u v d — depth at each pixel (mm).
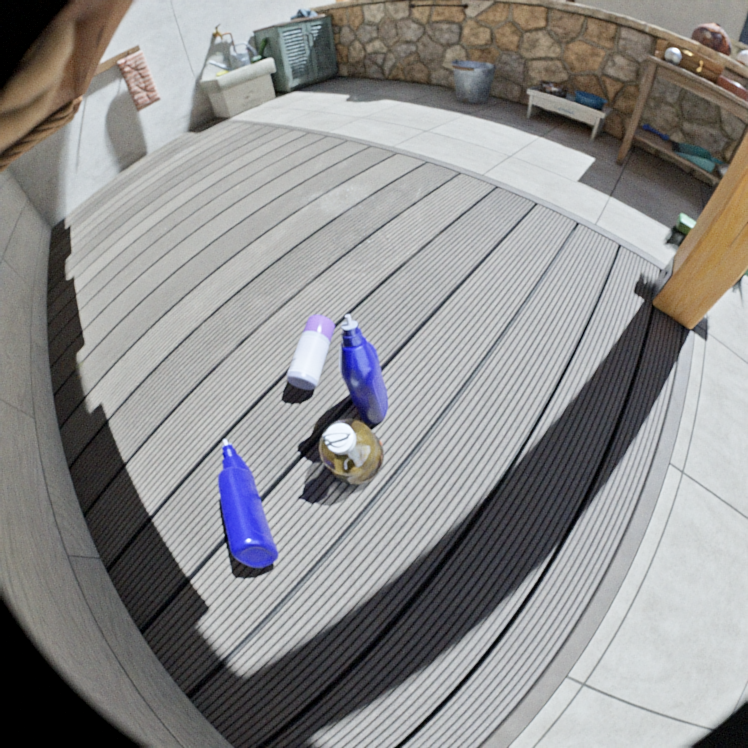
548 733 243
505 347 649
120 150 1445
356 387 432
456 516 473
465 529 482
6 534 188
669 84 986
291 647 345
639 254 823
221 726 234
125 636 270
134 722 135
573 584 394
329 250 830
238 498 390
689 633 298
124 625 290
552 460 517
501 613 380
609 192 1027
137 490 469
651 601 352
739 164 371
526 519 464
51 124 189
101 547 388
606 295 728
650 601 353
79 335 704
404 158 1133
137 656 254
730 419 522
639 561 398
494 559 431
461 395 594
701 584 346
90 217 1190
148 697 196
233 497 389
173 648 307
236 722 245
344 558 437
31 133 170
